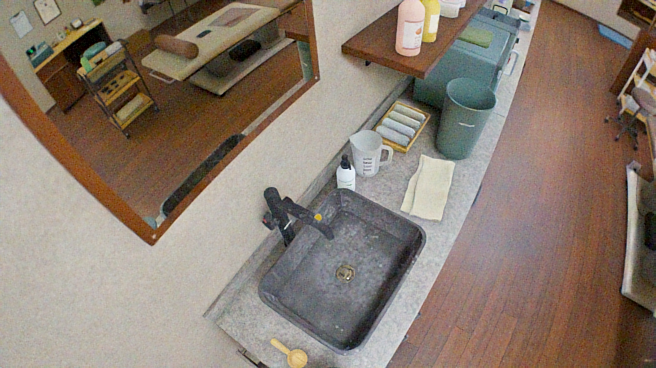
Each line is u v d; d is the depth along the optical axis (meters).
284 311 0.764
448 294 1.690
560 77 2.914
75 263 0.378
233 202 0.714
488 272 1.747
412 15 0.649
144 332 0.589
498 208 1.998
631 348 1.315
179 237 0.594
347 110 1.024
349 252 0.944
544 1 4.383
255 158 0.715
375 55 0.758
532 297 1.627
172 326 0.681
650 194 1.743
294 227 1.022
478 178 1.107
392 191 1.089
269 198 0.733
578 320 1.499
